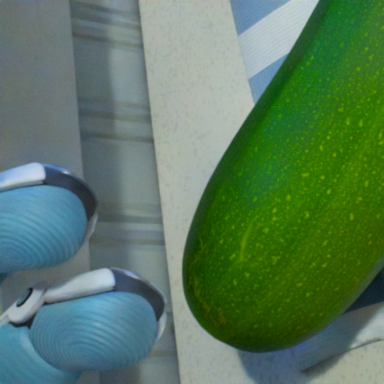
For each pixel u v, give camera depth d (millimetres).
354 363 265
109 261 331
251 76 314
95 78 356
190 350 325
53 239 123
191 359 324
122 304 124
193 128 339
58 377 137
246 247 223
